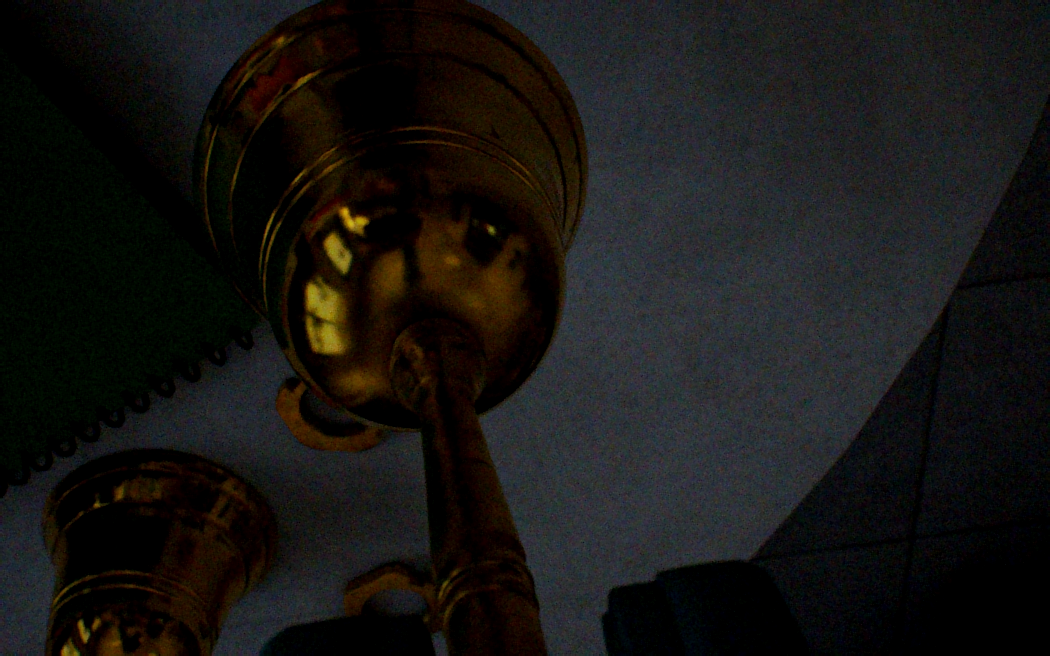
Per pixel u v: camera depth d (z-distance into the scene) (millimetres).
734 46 204
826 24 202
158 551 239
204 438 252
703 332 243
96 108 203
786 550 1058
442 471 88
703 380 251
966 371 937
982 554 1079
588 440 260
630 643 56
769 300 239
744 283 236
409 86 129
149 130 206
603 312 238
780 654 53
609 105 209
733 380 252
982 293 888
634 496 272
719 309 239
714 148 216
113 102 203
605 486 270
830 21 202
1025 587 1068
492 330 112
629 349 245
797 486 273
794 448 266
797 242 230
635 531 280
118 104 203
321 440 249
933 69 209
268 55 140
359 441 250
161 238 207
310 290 112
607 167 217
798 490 274
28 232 204
